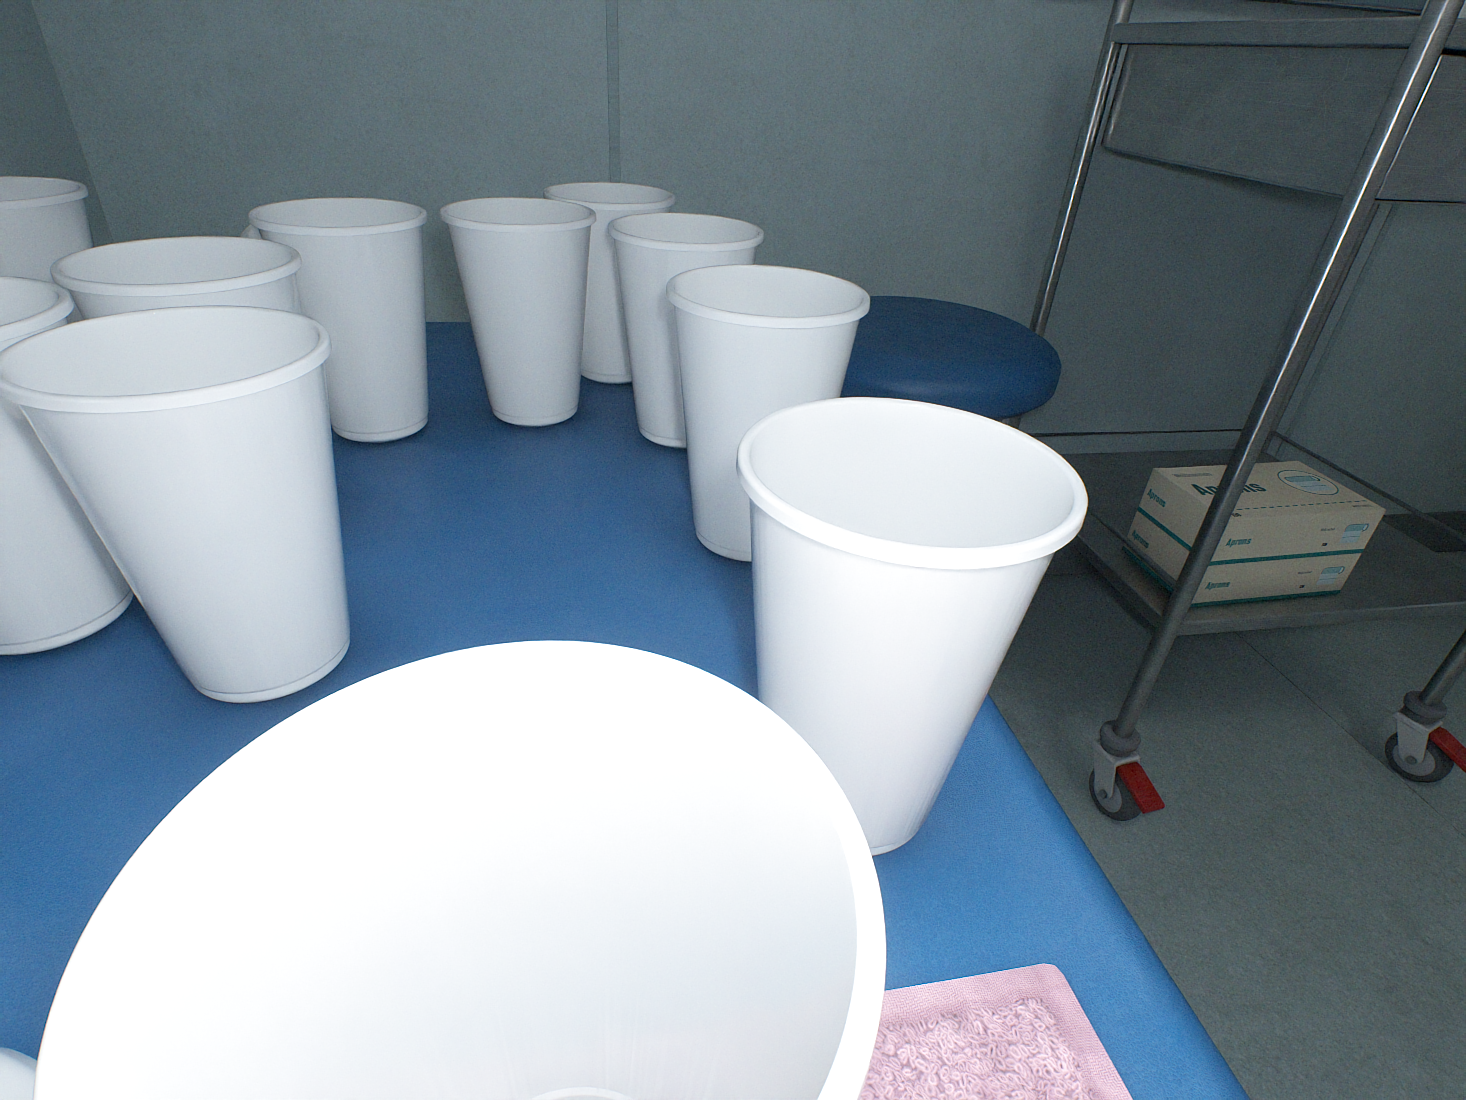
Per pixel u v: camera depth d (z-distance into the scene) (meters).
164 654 0.334
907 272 1.166
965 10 0.998
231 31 0.881
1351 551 0.945
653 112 0.997
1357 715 1.243
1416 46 0.613
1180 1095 0.212
